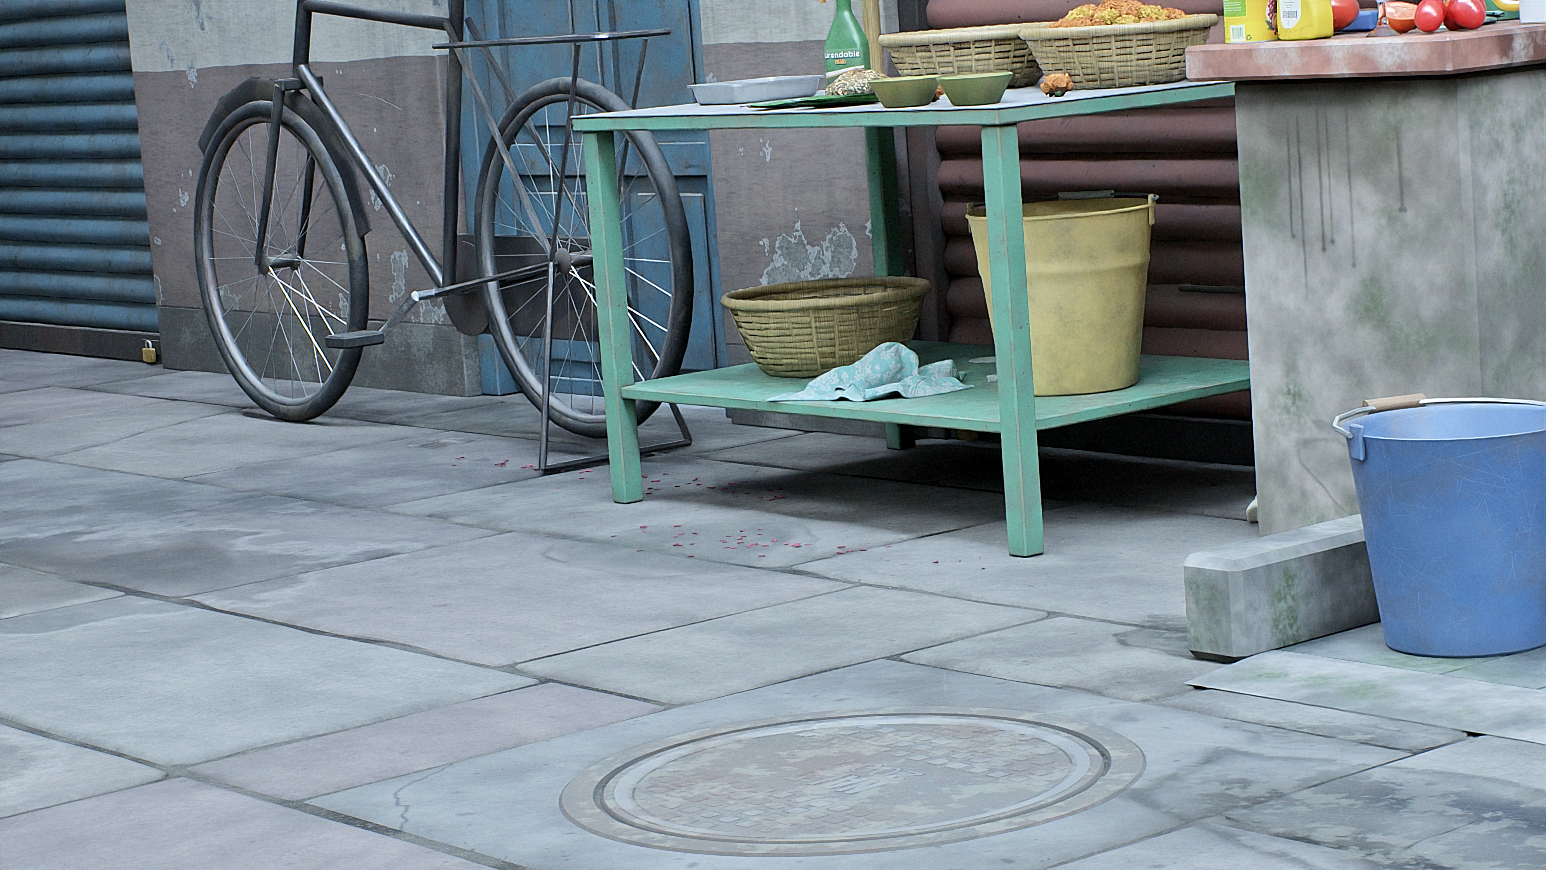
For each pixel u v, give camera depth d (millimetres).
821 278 6275
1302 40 4561
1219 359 5392
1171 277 5630
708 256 6709
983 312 6017
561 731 3979
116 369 8463
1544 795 3360
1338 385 4620
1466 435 4122
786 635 4441
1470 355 4430
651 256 6846
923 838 3362
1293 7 4561
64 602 5115
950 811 3471
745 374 5672
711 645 4413
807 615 4567
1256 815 3358
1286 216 4650
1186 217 5581
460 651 4496
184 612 4956
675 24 6668
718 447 6262
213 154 7185
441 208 7272
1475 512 3886
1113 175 5702
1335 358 4617
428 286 7361
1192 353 5615
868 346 5517
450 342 7323
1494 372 4450
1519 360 4481
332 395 6940
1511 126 4440
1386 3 4548
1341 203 4567
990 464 5790
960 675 4112
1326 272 4607
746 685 4152
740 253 6459
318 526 5677
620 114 5523
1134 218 5058
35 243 9016
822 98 5205
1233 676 3968
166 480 6371
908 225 6096
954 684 4062
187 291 8233
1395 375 4536
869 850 3336
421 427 6901
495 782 3738
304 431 6947
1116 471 5601
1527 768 3458
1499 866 3112
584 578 4981
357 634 4683
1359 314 4571
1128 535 4998
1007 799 3502
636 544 5247
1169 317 5647
